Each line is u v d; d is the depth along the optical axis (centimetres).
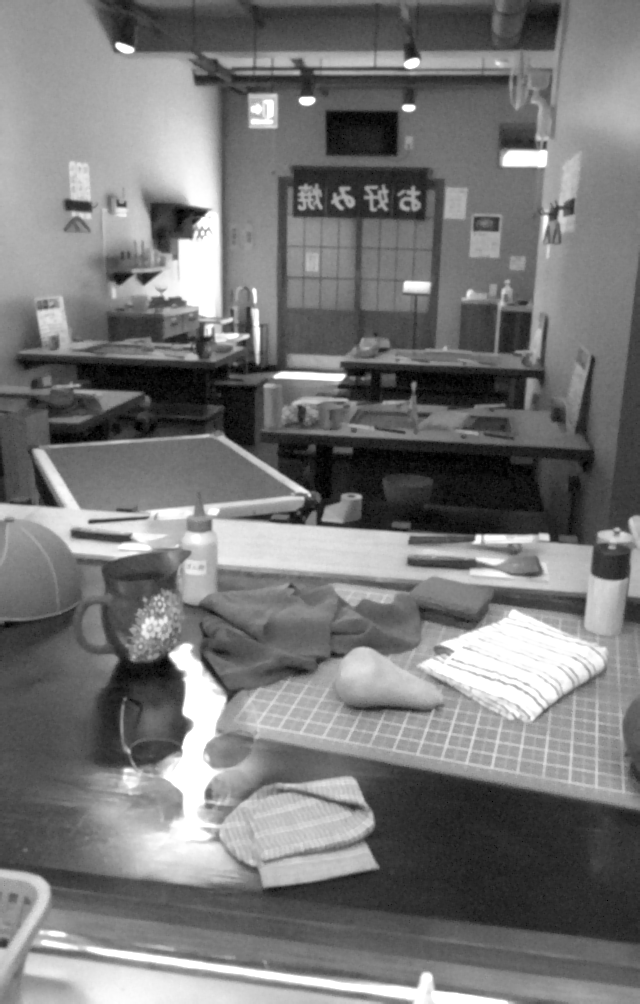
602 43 351.7
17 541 121.0
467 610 119.7
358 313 939.6
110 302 649.3
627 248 266.2
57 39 542.4
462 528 303.3
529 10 571.3
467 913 69.8
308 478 358.1
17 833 77.8
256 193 919.5
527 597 133.3
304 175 901.7
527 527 306.4
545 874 74.4
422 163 887.5
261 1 566.5
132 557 111.7
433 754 91.1
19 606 119.5
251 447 603.1
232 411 602.2
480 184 884.5
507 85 768.9
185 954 63.6
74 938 64.8
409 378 548.8
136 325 643.6
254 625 112.7
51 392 353.7
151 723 96.0
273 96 663.5
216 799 83.2
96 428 353.8
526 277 901.2
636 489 265.1
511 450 308.1
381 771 88.3
